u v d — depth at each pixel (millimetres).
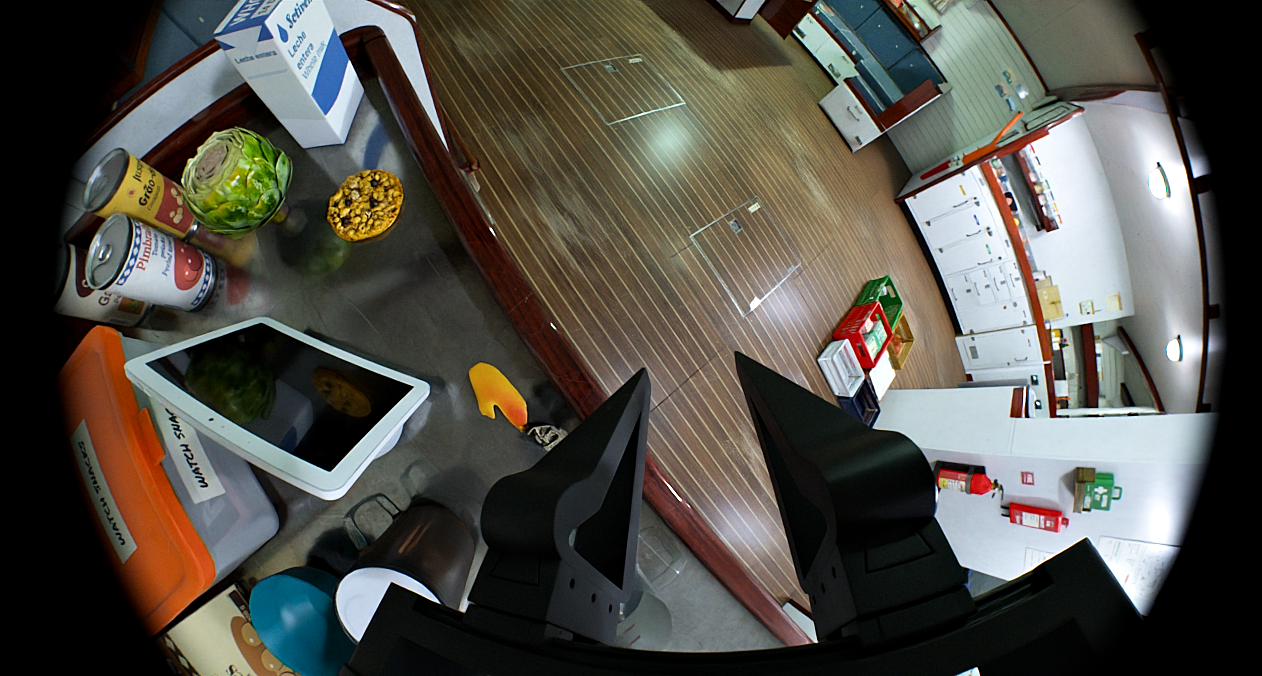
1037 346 1714
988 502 956
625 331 1265
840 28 2161
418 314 256
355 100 248
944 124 2231
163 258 108
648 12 1787
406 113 243
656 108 1573
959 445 1070
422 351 252
